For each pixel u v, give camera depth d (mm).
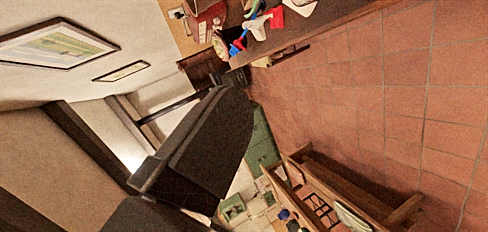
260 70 2452
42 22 503
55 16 508
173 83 3132
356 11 217
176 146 51
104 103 2209
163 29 964
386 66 898
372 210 1645
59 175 1202
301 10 281
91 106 1927
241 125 80
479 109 667
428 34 694
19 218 809
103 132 1894
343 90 1242
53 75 896
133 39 912
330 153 1832
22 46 556
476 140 720
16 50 561
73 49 716
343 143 1545
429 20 672
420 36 719
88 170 1452
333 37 1102
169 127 3348
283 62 1794
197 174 54
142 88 2989
